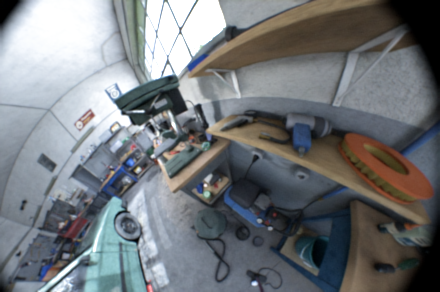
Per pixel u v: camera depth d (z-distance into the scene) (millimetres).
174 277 338
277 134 199
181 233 854
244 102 336
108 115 1203
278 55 76
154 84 259
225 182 1146
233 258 460
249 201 486
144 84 229
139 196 1681
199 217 666
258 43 51
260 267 283
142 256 543
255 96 269
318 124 90
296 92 129
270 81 173
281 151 155
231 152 761
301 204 330
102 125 1177
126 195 1892
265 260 320
